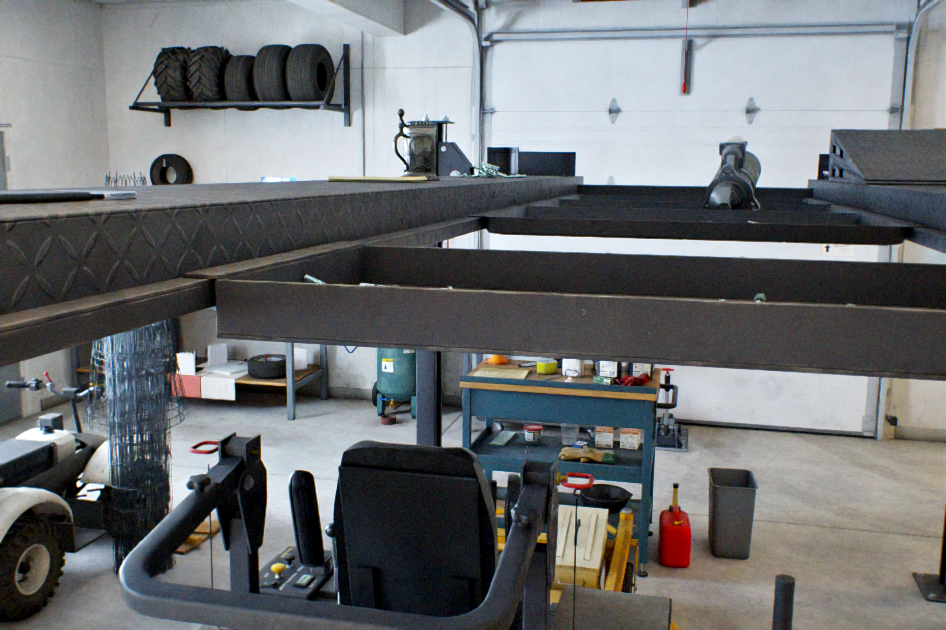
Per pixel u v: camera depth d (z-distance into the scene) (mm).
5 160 6296
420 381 4412
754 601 3924
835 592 4016
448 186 1984
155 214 912
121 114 7332
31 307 747
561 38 6380
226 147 7164
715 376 6497
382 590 2260
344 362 7203
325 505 4972
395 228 1645
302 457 5779
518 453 4386
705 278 1257
